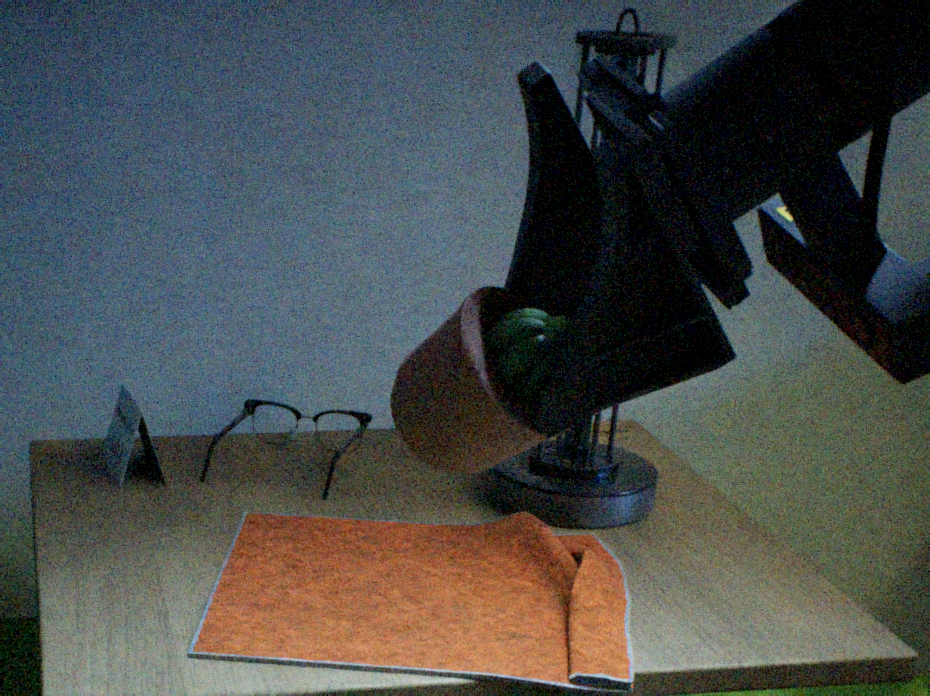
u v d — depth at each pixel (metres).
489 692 1.165
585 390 0.627
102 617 1.246
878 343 0.628
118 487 1.519
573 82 1.751
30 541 1.881
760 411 1.952
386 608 1.262
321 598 1.277
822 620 1.267
